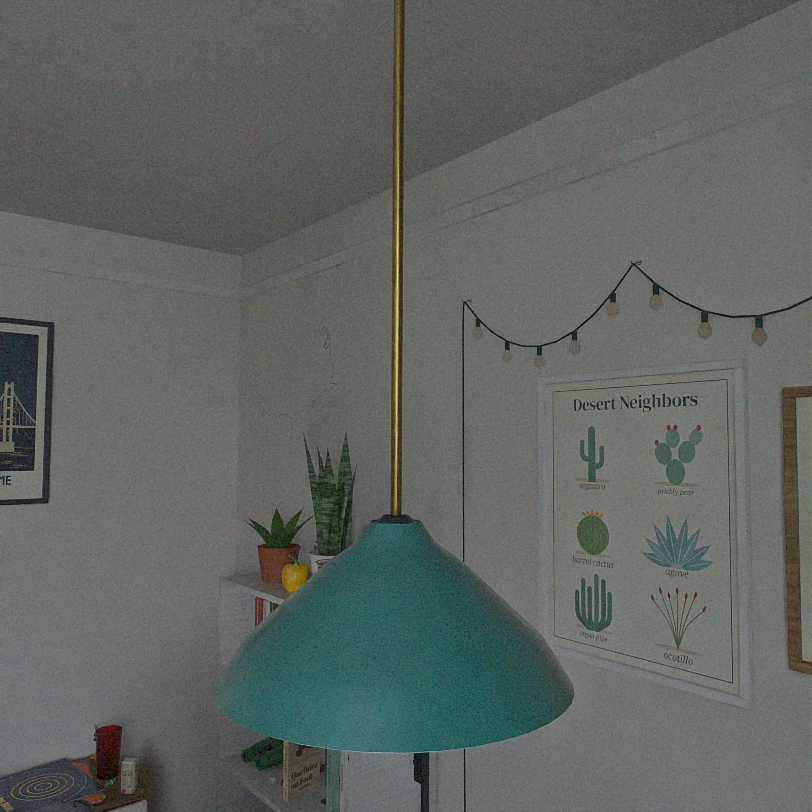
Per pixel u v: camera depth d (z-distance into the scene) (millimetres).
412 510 2083
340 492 2086
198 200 2347
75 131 1836
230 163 2038
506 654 533
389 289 2211
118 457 2680
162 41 1426
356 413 2324
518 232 1799
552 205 1717
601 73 1538
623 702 1513
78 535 2581
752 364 1328
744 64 1362
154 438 2769
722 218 1384
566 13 1326
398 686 488
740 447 1319
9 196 2319
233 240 2800
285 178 2150
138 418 2733
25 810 2141
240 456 2969
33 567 2484
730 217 1372
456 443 1948
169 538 2791
